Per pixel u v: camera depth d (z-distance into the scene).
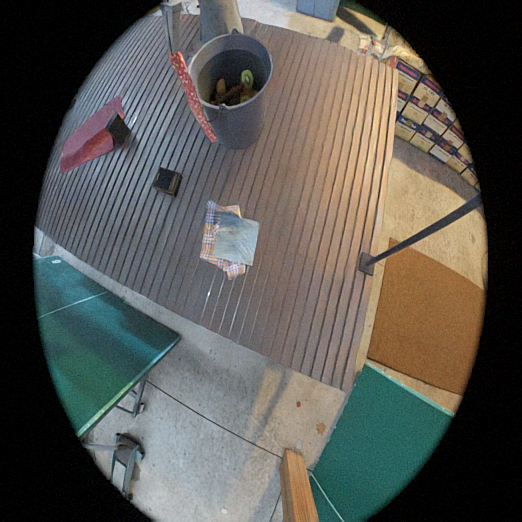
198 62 0.689
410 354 1.461
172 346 1.412
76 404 0.756
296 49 0.945
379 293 1.553
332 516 1.028
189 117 0.895
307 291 0.764
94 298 1.451
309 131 0.859
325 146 0.845
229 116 0.682
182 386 1.497
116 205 0.839
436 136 1.550
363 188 0.809
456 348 1.443
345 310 0.736
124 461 1.301
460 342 1.448
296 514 0.847
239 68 0.784
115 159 0.879
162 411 1.470
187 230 0.807
